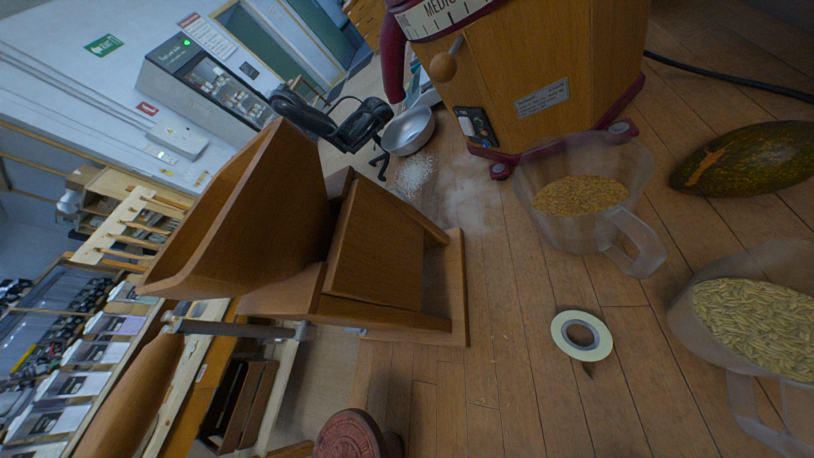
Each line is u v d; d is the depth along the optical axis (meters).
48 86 2.191
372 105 1.829
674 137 0.306
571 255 0.309
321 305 0.190
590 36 0.241
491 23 0.235
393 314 0.244
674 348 0.223
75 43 2.399
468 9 0.224
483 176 0.463
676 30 0.376
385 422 0.345
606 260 0.285
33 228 4.447
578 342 0.264
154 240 3.746
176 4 3.275
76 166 2.593
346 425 0.282
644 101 0.351
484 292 0.352
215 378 1.031
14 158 2.490
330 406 1.361
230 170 0.268
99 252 1.250
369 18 4.022
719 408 0.194
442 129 0.624
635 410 0.219
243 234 0.145
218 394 1.309
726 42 0.325
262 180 0.164
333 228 0.263
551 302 0.297
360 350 0.433
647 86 0.359
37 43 2.201
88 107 2.363
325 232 0.250
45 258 4.416
